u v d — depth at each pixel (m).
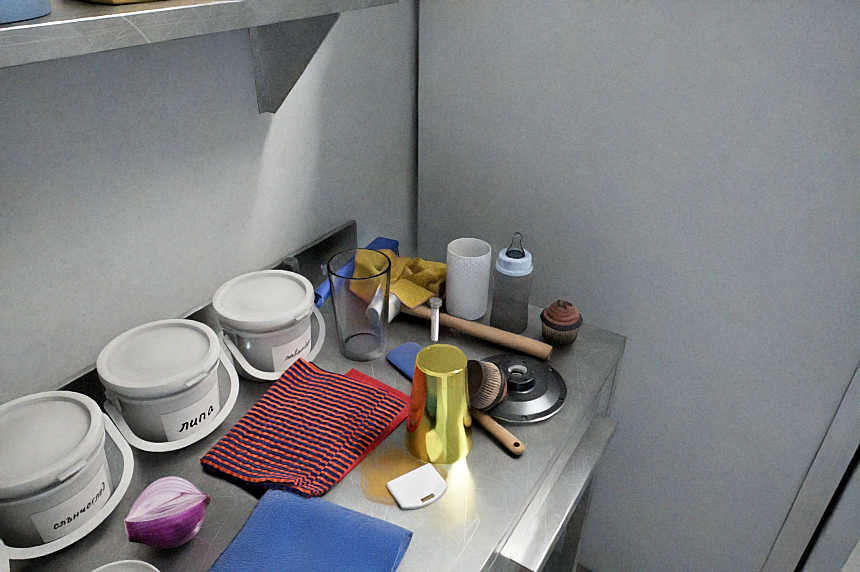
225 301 0.864
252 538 0.649
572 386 0.884
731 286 1.082
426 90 1.248
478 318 1.029
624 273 1.183
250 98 0.928
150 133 0.805
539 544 0.750
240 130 0.929
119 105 0.759
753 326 1.091
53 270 0.749
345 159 1.161
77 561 0.636
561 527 0.775
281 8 0.674
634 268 1.168
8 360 0.734
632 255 1.158
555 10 1.043
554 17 1.049
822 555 1.215
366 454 0.762
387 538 0.635
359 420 0.801
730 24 0.915
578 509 1.177
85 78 0.715
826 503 1.156
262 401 0.824
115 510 0.691
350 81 1.108
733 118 0.967
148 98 0.788
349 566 0.622
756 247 1.031
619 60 1.022
